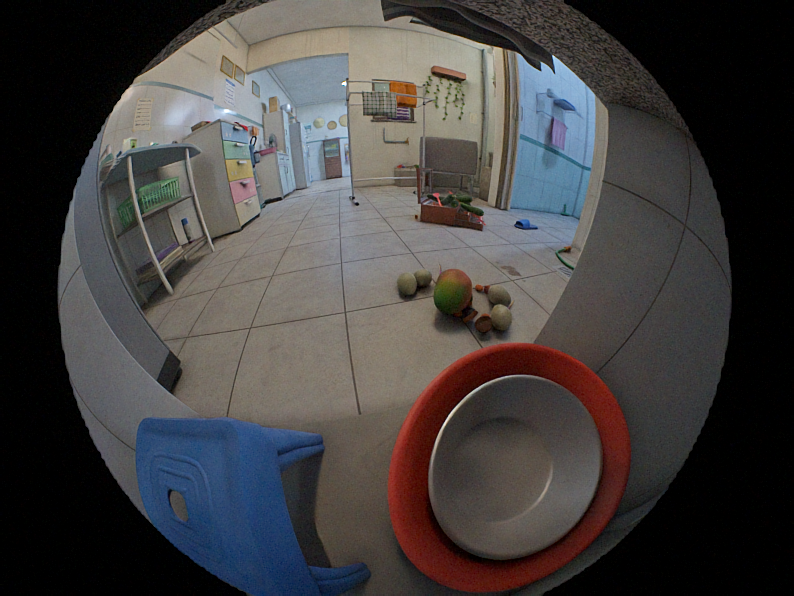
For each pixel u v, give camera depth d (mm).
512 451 199
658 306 92
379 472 200
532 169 1579
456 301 444
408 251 837
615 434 103
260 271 742
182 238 947
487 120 2456
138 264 500
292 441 163
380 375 378
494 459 195
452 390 228
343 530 123
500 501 140
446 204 1111
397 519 91
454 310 454
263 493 76
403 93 1265
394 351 427
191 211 1027
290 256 843
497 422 243
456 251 840
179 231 903
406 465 145
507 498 141
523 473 166
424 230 1063
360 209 1531
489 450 209
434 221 1178
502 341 434
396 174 2813
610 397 140
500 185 1577
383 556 91
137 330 179
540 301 550
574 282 236
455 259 777
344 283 647
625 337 145
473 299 569
